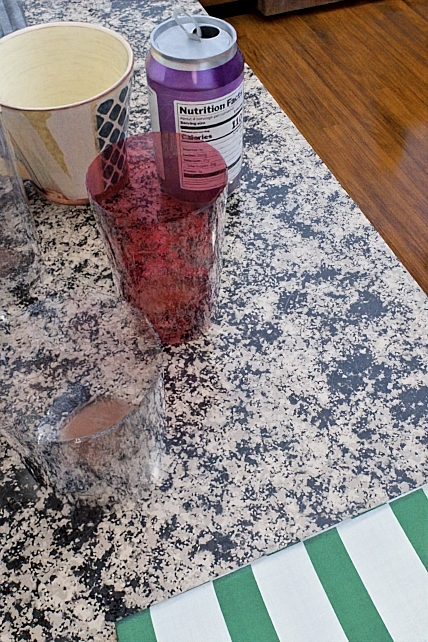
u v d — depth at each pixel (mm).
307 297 425
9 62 463
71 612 304
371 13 2541
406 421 366
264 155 522
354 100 2161
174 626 294
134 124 552
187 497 339
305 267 442
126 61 448
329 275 437
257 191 494
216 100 406
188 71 392
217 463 351
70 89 496
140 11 680
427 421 365
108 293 430
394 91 2191
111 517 333
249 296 427
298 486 342
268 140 534
